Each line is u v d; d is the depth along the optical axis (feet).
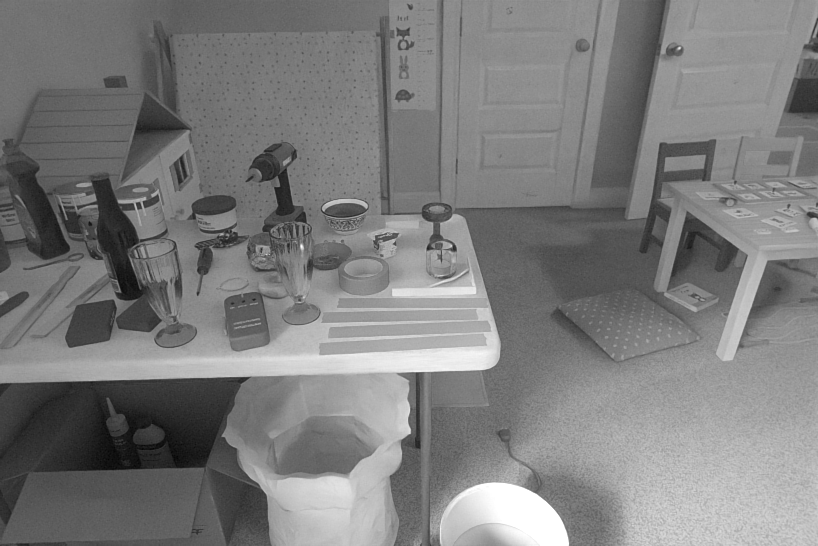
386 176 10.692
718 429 5.844
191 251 4.289
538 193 10.939
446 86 9.843
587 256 9.282
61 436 4.619
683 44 9.008
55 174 4.910
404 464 5.501
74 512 4.034
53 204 4.957
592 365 6.794
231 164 8.014
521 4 9.274
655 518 4.928
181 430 5.414
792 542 4.707
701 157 10.163
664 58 9.047
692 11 8.811
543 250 9.498
